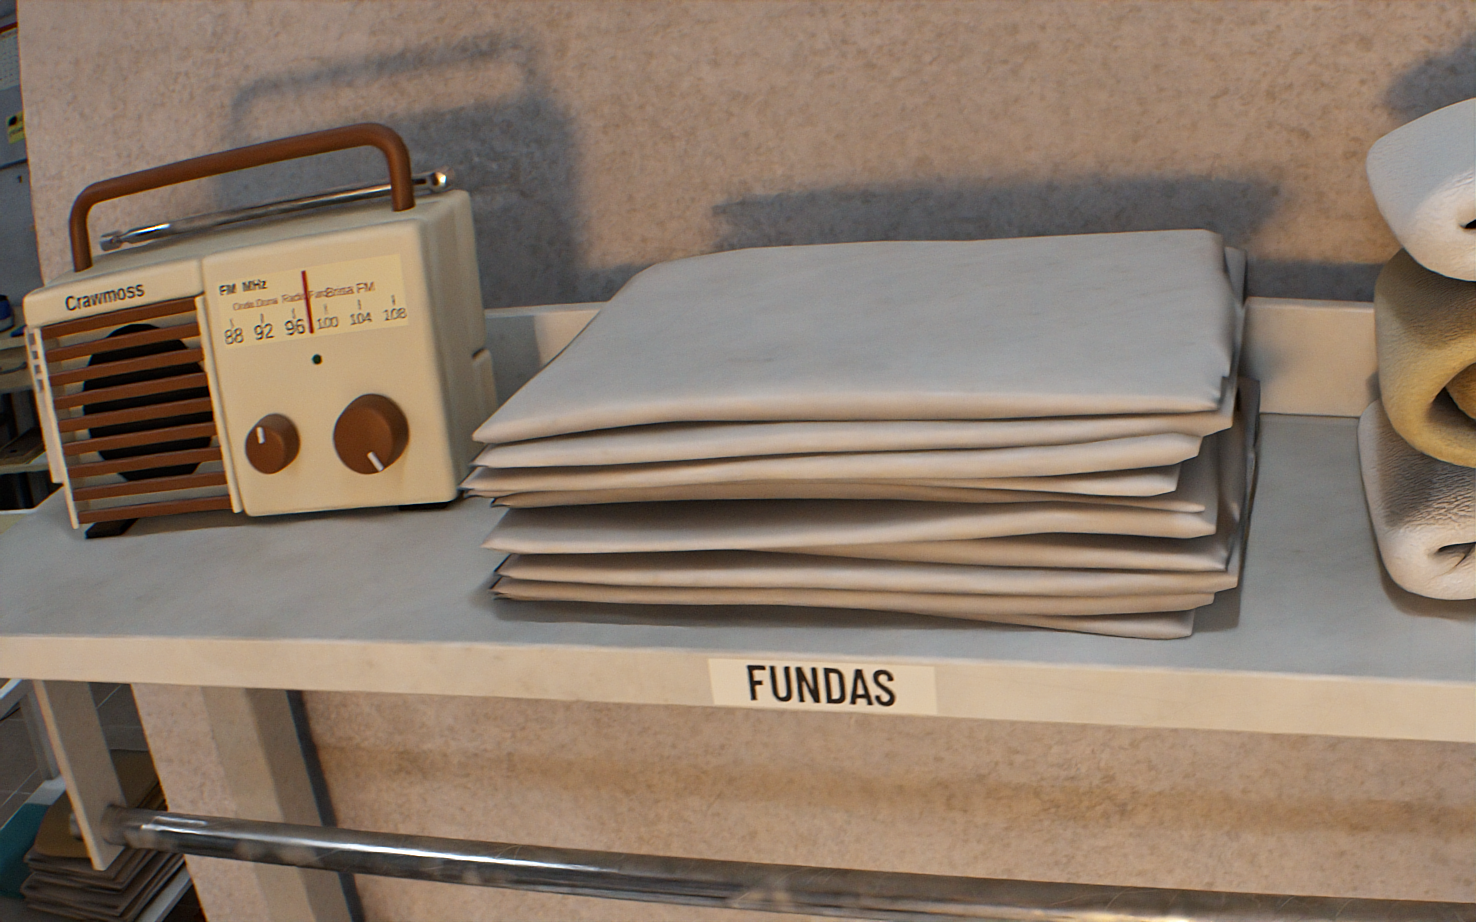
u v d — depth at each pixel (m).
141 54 0.716
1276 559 0.576
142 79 0.724
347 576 0.587
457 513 0.634
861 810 0.920
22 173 3.696
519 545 0.524
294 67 0.720
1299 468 0.648
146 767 2.640
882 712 0.529
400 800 0.959
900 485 0.521
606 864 0.635
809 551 0.526
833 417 0.504
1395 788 0.873
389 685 0.547
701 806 0.932
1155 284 0.576
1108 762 0.885
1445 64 0.676
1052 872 0.926
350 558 0.601
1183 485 0.515
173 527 0.644
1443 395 0.521
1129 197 0.727
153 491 0.625
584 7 0.698
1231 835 0.900
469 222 0.623
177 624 0.558
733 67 0.710
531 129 0.733
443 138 0.738
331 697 0.926
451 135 0.737
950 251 0.638
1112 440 0.497
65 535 0.649
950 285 0.593
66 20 0.704
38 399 0.843
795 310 0.582
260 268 0.575
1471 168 0.461
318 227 0.586
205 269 0.573
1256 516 0.608
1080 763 0.887
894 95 0.712
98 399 0.600
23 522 0.670
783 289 0.607
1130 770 0.886
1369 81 0.685
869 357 0.527
